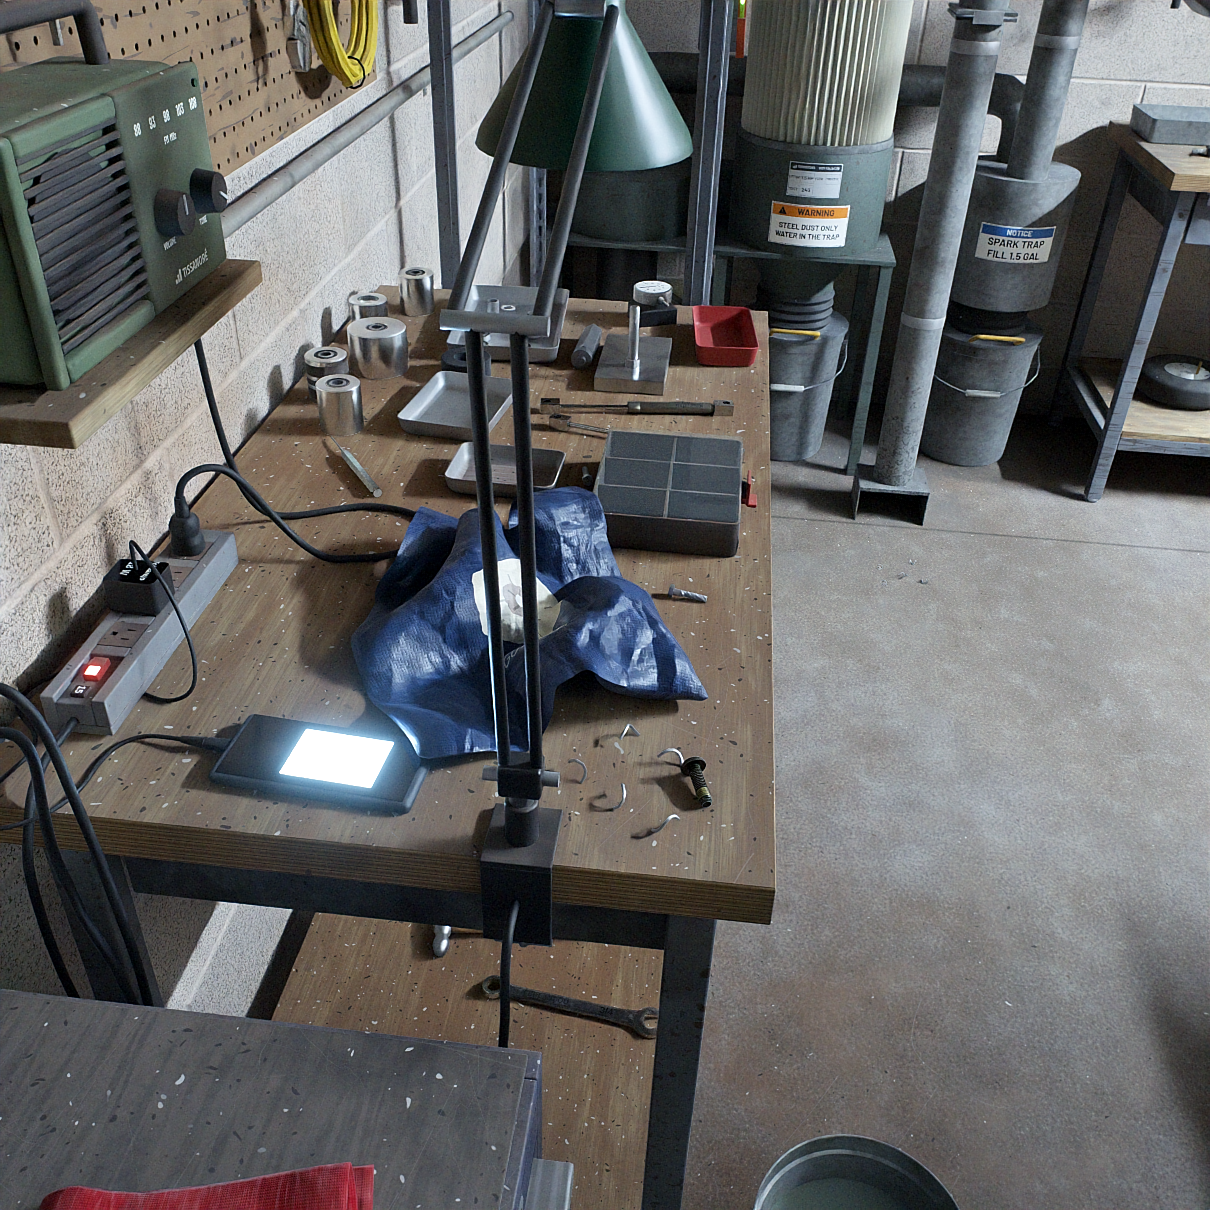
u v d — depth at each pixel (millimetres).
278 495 1216
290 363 1459
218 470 1030
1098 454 3087
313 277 1514
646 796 856
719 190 3097
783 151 2787
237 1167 653
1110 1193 1542
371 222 1742
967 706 2399
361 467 1253
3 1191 638
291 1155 660
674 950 885
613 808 843
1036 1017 1769
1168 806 2168
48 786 845
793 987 1800
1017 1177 1556
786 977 1816
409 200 1937
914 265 2700
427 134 2016
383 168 1779
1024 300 3024
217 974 1397
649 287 1655
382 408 1404
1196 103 3098
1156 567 2887
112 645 928
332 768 854
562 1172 720
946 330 3168
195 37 1080
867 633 2607
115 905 792
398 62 1817
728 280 3346
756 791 865
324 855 816
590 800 851
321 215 1524
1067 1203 1529
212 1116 678
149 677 938
